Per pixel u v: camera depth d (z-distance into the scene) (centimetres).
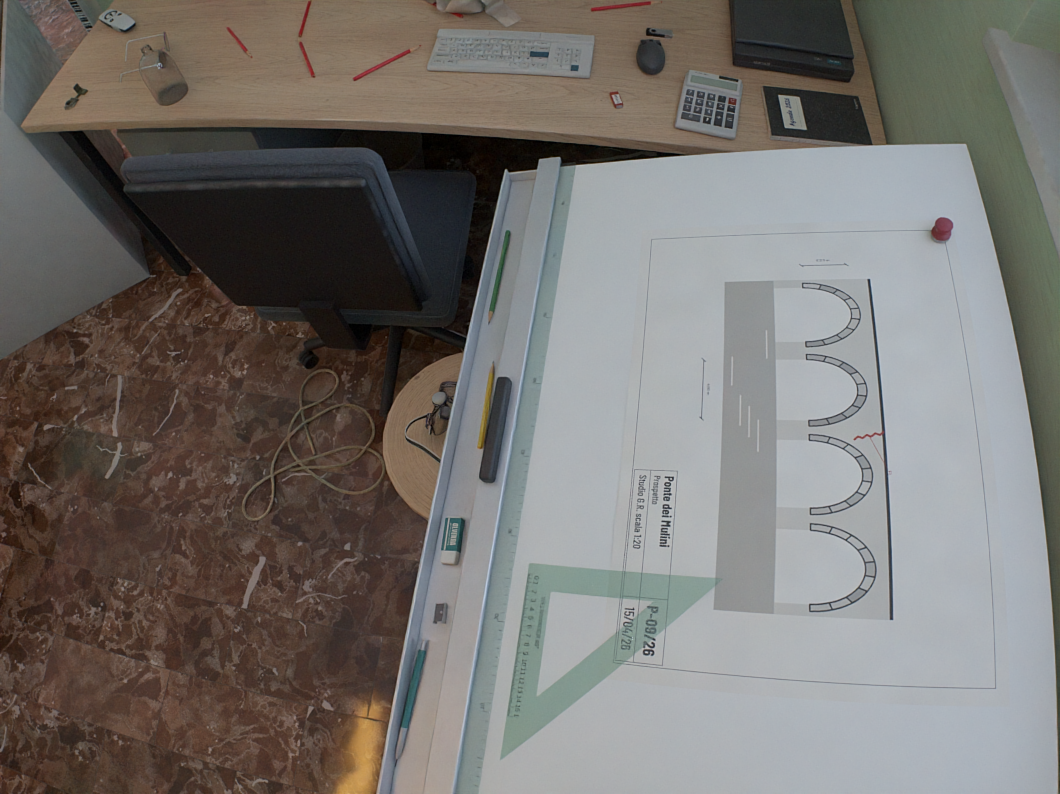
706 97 118.9
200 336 186.9
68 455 171.4
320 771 137.1
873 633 58.5
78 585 155.4
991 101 81.4
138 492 166.4
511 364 83.3
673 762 58.8
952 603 57.3
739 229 83.5
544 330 85.5
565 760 61.7
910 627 57.6
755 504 67.6
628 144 117.6
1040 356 68.9
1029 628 53.8
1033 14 71.0
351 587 155.4
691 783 57.4
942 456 63.6
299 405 176.4
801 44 120.9
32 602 153.1
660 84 122.6
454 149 215.2
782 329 75.5
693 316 79.8
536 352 84.3
